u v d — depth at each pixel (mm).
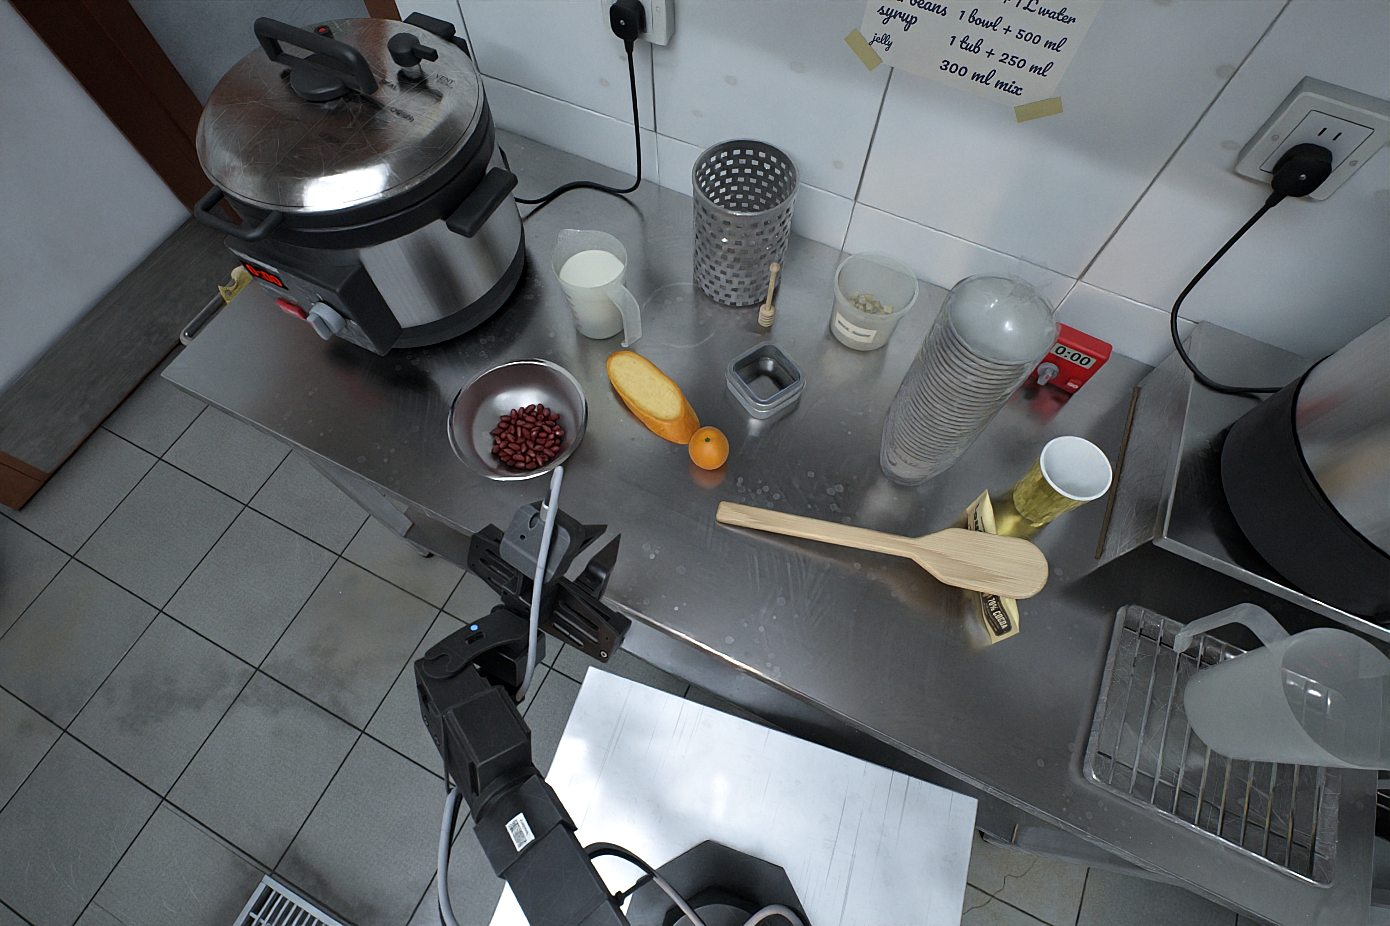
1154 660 704
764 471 815
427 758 1422
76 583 1575
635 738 759
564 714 1464
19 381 1531
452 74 707
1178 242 738
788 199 776
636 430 838
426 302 801
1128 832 651
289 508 1663
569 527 468
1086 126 681
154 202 1661
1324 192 604
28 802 1372
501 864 372
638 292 931
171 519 1647
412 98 682
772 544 775
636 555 768
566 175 1027
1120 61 619
